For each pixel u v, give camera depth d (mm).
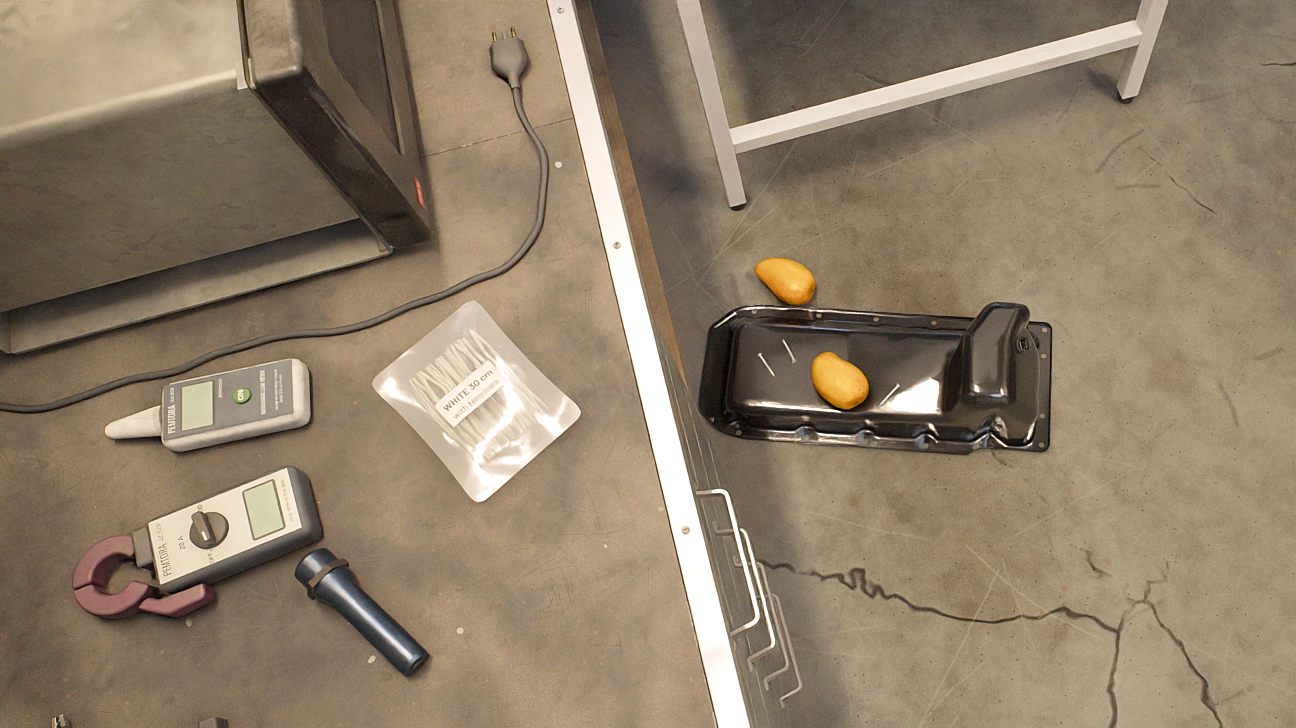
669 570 999
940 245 2119
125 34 897
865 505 1942
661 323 1894
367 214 1039
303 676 975
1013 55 2011
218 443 1046
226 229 1033
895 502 1942
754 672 1292
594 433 1048
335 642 985
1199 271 2083
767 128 1972
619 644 977
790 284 2030
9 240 965
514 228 1129
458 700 964
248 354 1088
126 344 1096
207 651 986
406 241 1093
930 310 2071
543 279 1107
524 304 1098
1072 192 2152
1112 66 2253
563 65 1199
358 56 1108
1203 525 1911
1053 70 2254
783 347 1976
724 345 2057
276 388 1043
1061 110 2219
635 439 1044
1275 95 2216
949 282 2091
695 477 1253
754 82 2266
